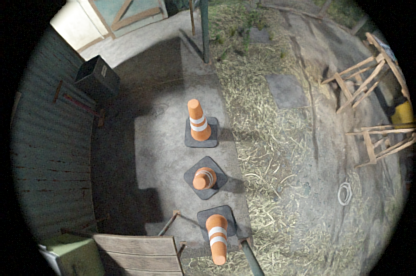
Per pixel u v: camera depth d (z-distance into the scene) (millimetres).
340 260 740
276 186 961
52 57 509
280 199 936
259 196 946
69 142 771
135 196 938
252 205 931
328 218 873
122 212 903
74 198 706
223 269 804
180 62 1241
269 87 1163
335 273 701
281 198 938
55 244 295
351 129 1078
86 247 387
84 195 822
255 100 1134
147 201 931
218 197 943
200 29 1396
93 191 935
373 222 801
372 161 737
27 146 376
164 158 1011
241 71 1214
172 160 1007
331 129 1074
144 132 1062
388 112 1108
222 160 1007
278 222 892
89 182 926
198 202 935
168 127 1070
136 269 445
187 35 1364
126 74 1227
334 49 1425
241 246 844
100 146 1035
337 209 887
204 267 810
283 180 971
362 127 1083
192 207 926
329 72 1268
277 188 957
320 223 868
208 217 888
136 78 1205
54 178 566
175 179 974
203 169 881
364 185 923
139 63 1260
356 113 1130
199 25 1423
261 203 933
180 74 1200
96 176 968
